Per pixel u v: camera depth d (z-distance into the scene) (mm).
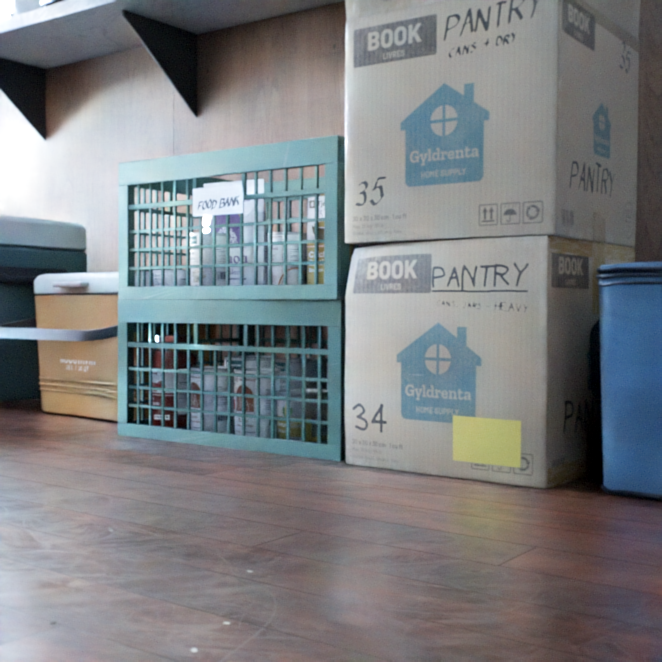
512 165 1212
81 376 1925
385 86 1319
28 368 2180
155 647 634
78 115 2547
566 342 1232
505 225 1219
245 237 1698
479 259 1243
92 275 1892
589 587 776
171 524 992
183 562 845
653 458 1124
